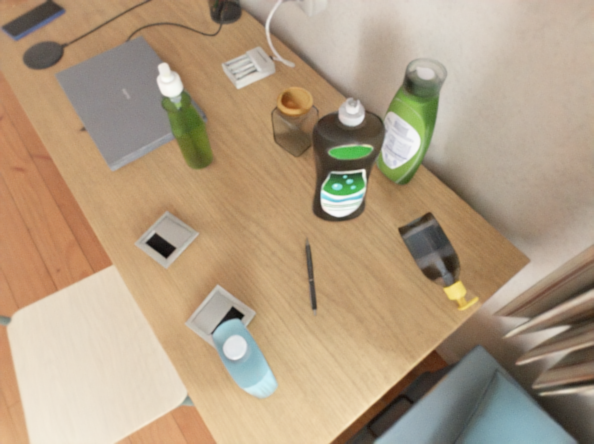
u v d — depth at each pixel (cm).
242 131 81.9
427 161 80.8
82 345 90.3
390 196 73.4
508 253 67.4
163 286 66.4
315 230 70.5
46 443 81.1
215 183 76.0
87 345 90.2
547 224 64.5
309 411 56.8
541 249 68.7
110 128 80.3
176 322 63.5
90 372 87.4
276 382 55.6
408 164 67.4
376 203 72.8
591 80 46.9
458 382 81.1
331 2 77.4
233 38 95.8
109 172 77.9
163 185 76.1
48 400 85.0
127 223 72.4
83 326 92.3
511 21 50.7
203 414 57.0
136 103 83.3
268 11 99.0
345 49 82.1
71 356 89.2
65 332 91.8
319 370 59.4
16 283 146.6
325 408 56.9
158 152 79.9
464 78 61.7
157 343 90.0
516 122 58.5
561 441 68.0
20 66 93.3
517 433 68.1
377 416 95.1
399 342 61.0
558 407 92.3
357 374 59.0
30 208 161.9
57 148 81.2
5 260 151.1
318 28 85.7
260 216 72.2
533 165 60.3
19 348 90.4
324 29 84.2
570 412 89.4
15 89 89.7
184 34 97.0
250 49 93.8
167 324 63.4
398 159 67.6
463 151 70.8
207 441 120.4
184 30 97.8
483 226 70.0
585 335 45.0
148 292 66.0
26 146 177.5
